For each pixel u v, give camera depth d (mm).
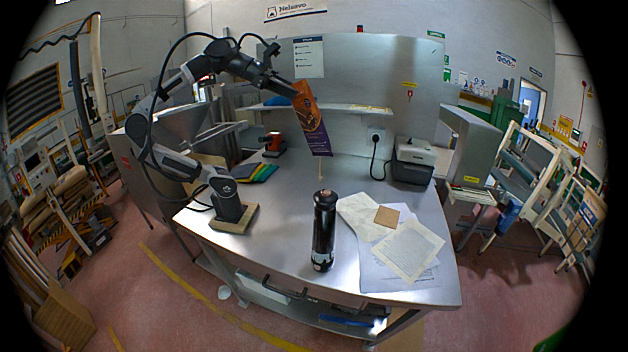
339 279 380
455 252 1178
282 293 435
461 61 2257
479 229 1068
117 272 1041
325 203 297
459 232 1352
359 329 692
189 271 1222
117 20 1889
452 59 2339
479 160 714
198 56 316
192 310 935
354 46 661
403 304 308
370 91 744
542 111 1478
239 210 547
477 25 1613
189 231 541
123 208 1909
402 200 605
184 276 1173
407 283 339
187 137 812
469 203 849
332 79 782
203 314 924
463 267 1029
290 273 402
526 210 660
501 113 2000
